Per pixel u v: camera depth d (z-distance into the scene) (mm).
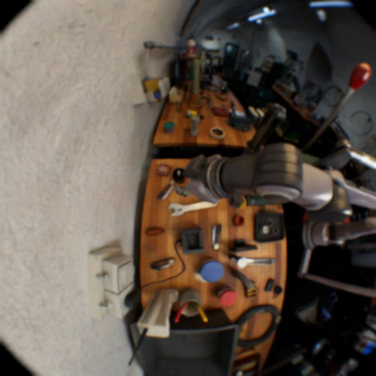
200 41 3076
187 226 398
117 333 115
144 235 380
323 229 227
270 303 243
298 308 559
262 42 1777
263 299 259
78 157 147
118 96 205
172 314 233
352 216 695
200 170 157
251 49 2971
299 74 1533
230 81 3287
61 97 60
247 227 392
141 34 116
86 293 107
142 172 592
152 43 145
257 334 170
